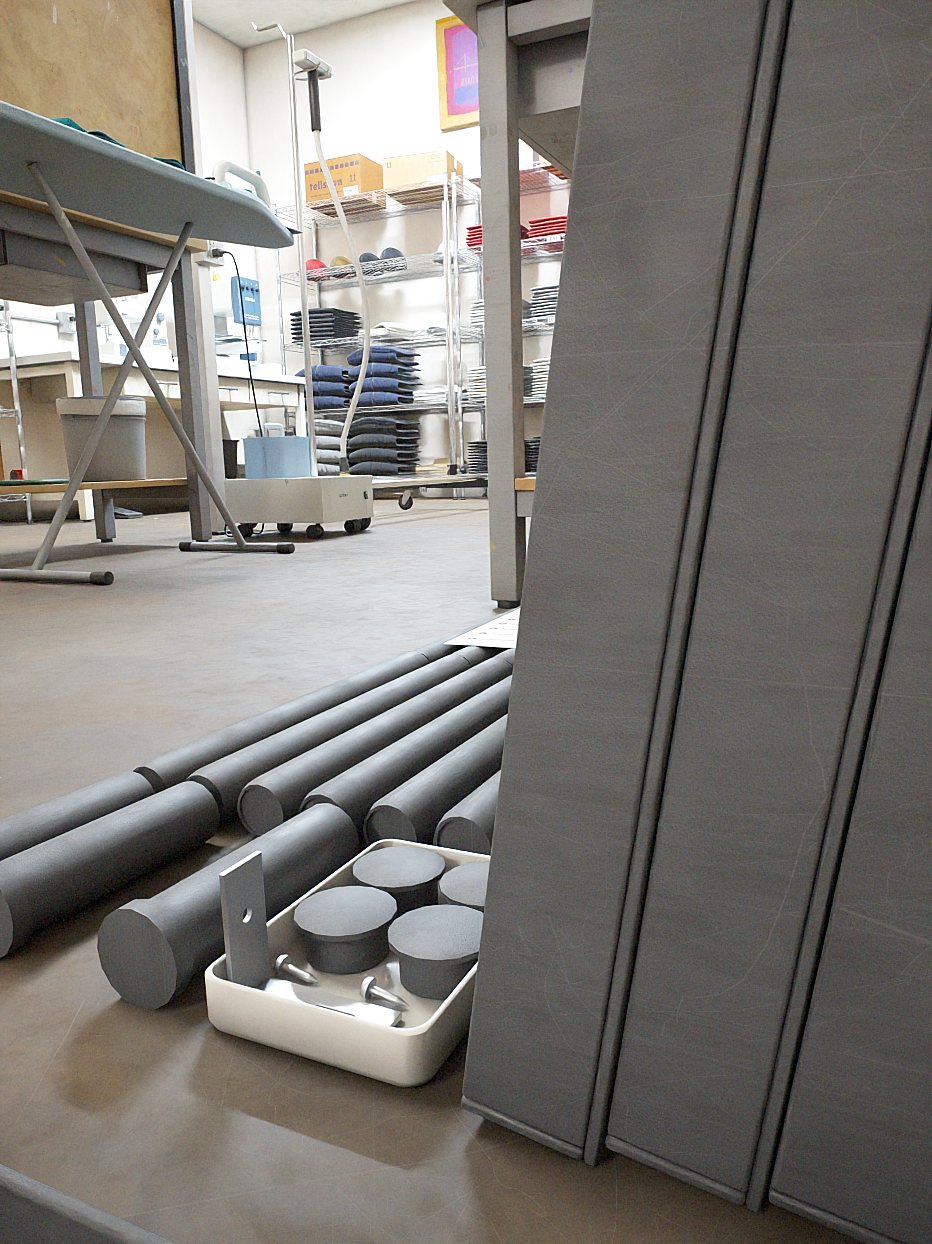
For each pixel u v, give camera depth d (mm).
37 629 1346
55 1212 223
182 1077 345
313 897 430
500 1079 303
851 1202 258
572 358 252
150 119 2464
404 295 5800
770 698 246
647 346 242
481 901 422
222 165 2343
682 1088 277
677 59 227
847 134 216
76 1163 303
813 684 241
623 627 258
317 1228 274
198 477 2740
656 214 236
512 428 1352
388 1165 298
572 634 266
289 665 1053
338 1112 324
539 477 262
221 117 5857
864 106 213
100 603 1592
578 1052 289
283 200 6064
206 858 538
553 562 264
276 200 6087
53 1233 225
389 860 467
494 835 289
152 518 4337
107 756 736
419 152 5594
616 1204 280
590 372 250
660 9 227
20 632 1325
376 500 5652
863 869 241
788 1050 260
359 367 5549
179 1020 380
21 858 448
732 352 236
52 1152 308
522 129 1384
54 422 4821
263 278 6234
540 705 274
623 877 272
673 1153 282
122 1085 341
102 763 719
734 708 251
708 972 267
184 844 529
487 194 1308
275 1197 286
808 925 253
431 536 2810
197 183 2020
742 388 236
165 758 604
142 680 999
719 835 259
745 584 244
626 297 243
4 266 2187
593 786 271
